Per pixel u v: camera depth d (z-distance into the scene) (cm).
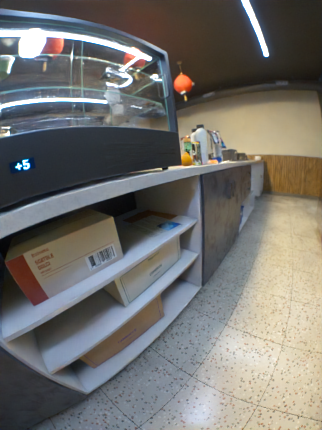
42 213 25.1
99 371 48.3
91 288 40.0
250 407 26.4
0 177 20.5
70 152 31.9
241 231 191.5
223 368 52.5
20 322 24.9
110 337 54.8
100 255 47.2
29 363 21.0
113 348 56.9
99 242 46.3
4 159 20.4
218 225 100.3
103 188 35.0
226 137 376.1
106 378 45.1
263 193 363.8
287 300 80.6
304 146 247.6
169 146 58.9
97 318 52.8
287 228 176.1
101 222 45.9
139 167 49.5
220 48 135.2
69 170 32.8
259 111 287.4
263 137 310.3
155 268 70.7
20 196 24.9
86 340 42.5
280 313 73.5
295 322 62.4
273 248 142.9
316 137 216.6
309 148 240.3
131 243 64.8
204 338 72.8
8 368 14.0
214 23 80.5
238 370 48.9
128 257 54.7
